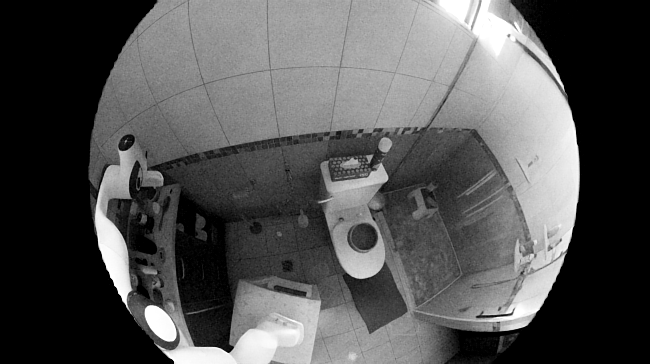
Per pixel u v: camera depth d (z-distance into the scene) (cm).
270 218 153.9
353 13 34.3
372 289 126.8
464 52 48.1
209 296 68.6
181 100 38.6
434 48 47.6
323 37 40.3
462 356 54.3
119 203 34.0
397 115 80.8
